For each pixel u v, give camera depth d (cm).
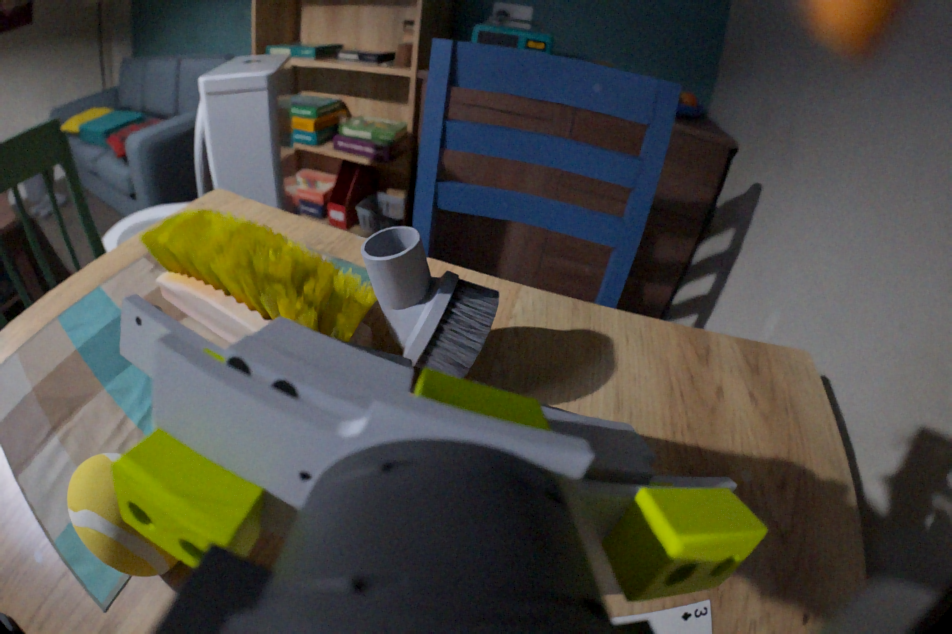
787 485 15.9
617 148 100.7
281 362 7.5
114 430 14.7
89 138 132.4
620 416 23.2
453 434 6.1
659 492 6.1
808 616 5.9
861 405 25.5
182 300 24.9
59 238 125.8
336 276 23.2
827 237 44.3
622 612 10.8
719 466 18.7
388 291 21.5
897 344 22.9
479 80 60.6
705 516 5.2
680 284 114.9
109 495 7.7
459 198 67.8
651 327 31.7
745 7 88.8
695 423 22.2
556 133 104.7
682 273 115.9
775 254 60.8
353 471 5.3
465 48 58.4
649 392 25.1
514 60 58.2
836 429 18.9
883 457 17.5
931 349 16.8
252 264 22.0
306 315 20.6
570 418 9.9
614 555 5.6
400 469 5.3
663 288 113.5
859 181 37.4
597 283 120.6
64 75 162.1
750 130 82.8
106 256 28.9
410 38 132.8
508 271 130.6
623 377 26.4
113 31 186.9
